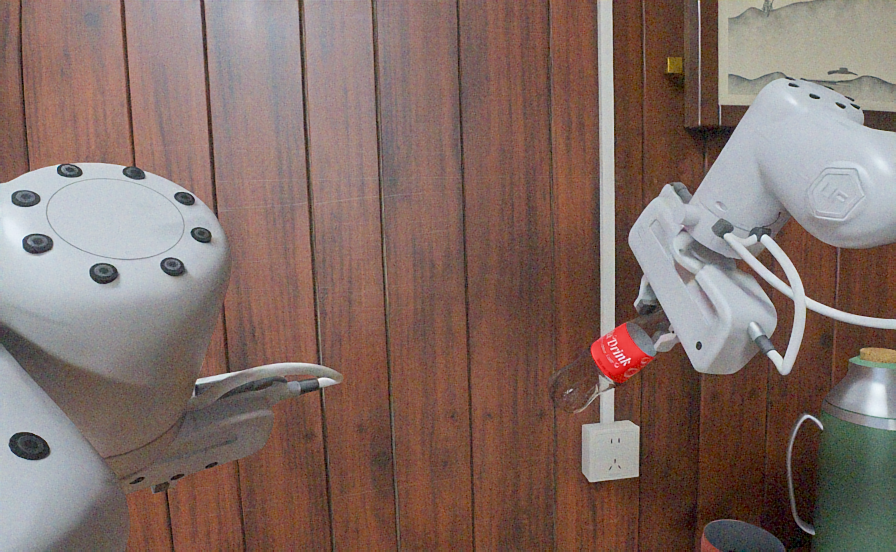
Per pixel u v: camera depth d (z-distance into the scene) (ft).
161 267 0.456
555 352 2.424
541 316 2.386
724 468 2.619
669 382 2.523
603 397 2.432
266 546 2.293
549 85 2.315
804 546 2.624
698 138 2.419
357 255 2.229
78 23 1.968
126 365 0.473
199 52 2.049
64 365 0.445
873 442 1.998
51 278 0.398
